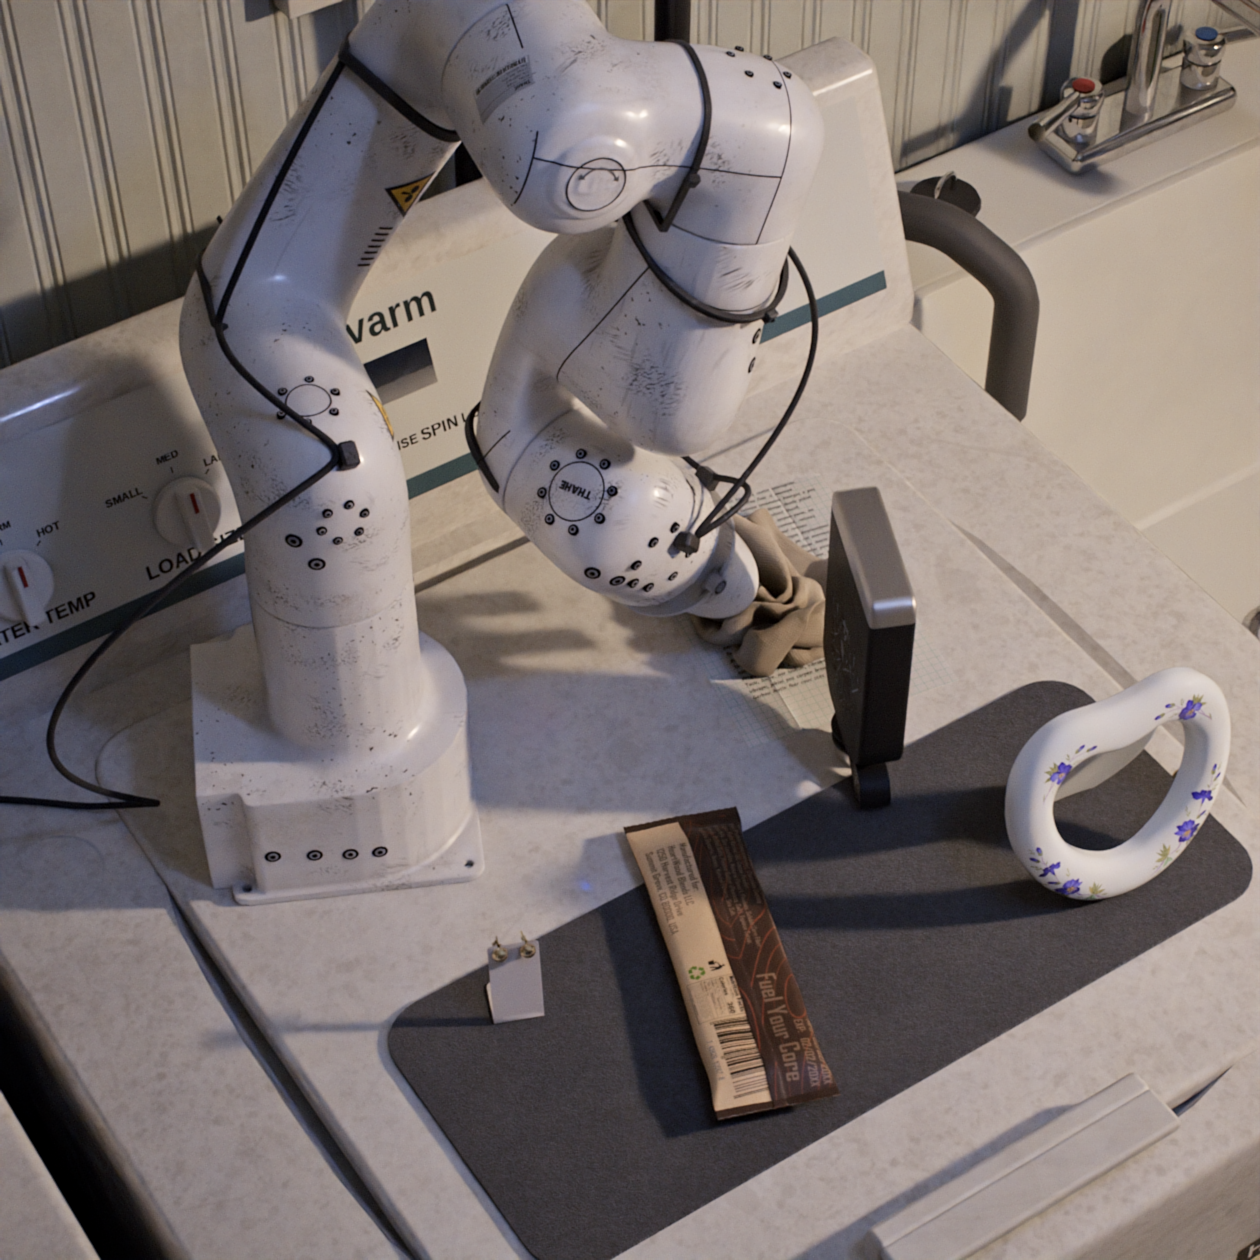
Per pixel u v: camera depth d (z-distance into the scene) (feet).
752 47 5.890
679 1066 4.458
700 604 4.736
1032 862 4.525
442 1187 4.320
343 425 4.149
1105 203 6.297
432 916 4.675
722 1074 4.380
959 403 5.556
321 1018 4.536
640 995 4.552
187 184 5.269
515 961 4.431
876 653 4.509
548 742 4.934
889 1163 4.344
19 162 5.020
